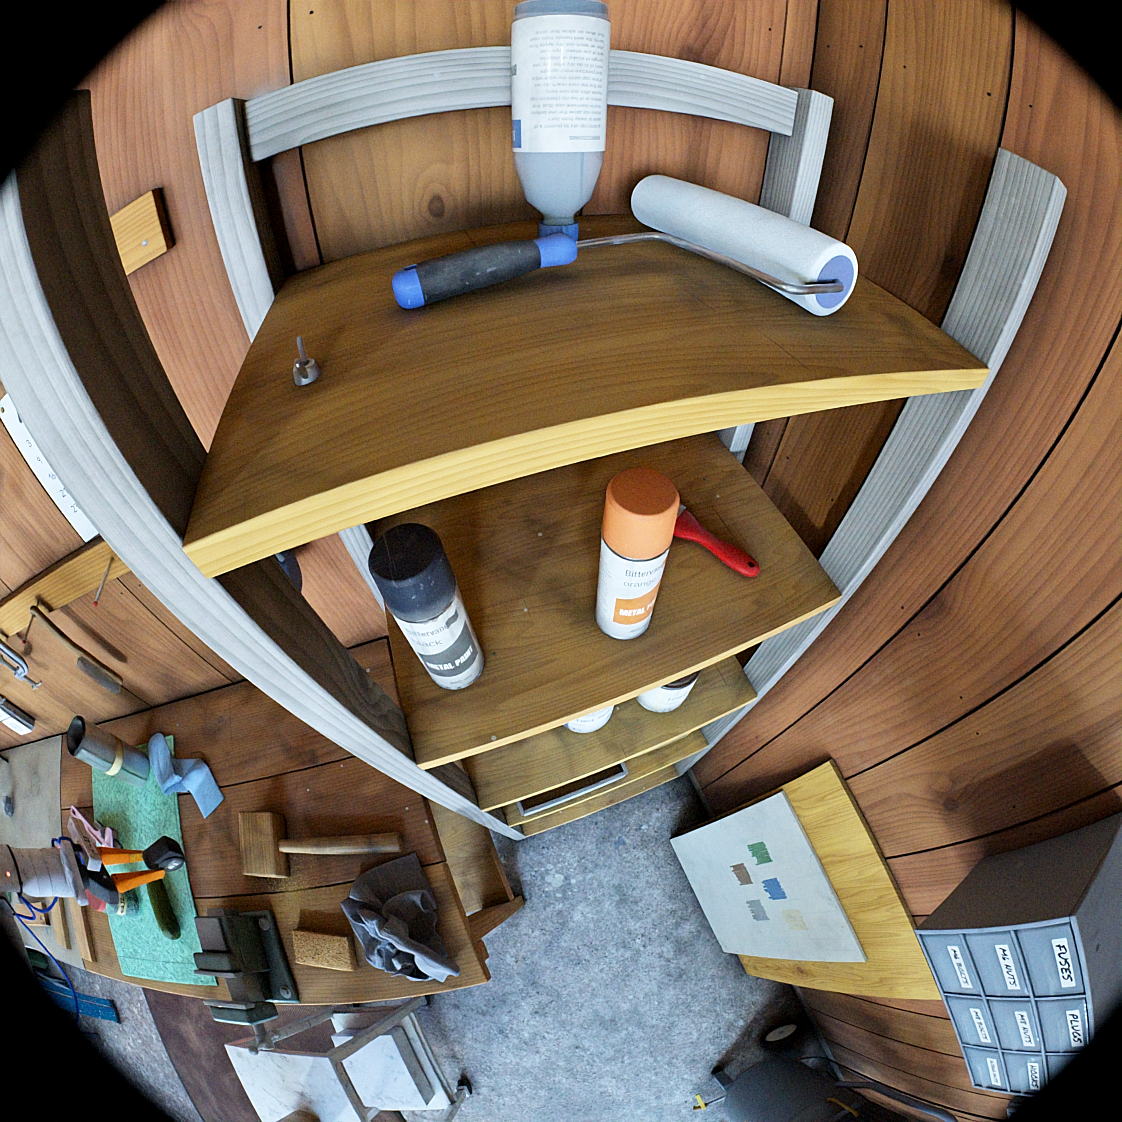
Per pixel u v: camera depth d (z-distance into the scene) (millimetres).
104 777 555
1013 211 181
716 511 647
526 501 646
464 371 204
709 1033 961
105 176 133
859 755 664
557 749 787
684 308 256
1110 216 106
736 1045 917
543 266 269
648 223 371
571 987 1091
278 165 248
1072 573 274
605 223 392
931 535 455
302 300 285
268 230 279
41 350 56
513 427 178
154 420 125
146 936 375
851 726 676
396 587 325
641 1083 839
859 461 540
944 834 473
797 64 292
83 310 70
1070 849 226
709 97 300
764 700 943
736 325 246
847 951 658
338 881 568
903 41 170
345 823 631
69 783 509
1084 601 262
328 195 297
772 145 382
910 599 510
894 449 421
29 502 284
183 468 148
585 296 261
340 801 653
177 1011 640
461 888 1064
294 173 263
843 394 230
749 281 302
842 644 664
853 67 249
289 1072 363
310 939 474
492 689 483
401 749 397
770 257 261
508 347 218
